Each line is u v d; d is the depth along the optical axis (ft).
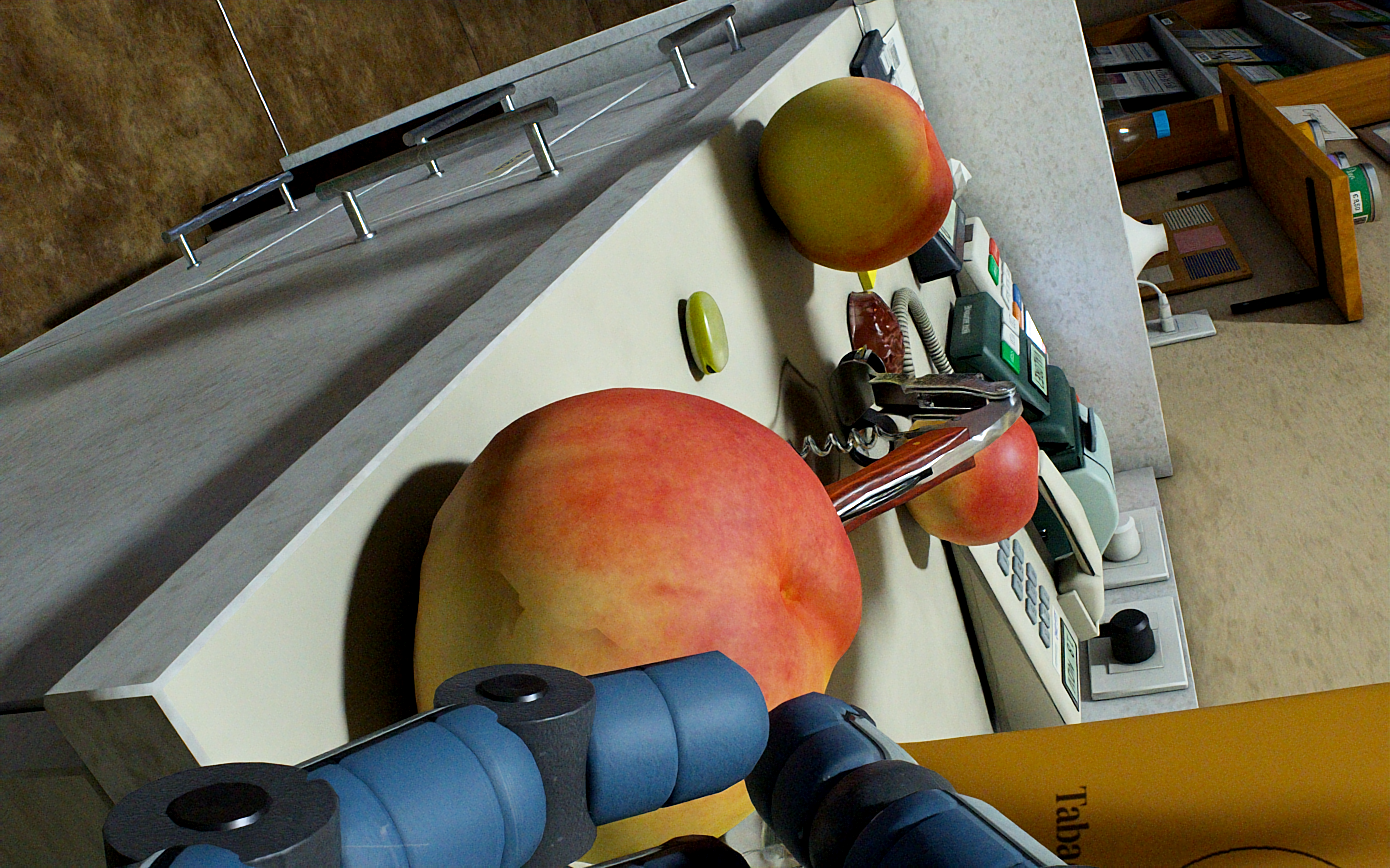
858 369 1.603
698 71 2.773
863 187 1.383
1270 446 3.694
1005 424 1.200
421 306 1.249
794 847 0.395
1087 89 3.204
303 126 4.854
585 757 0.344
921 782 0.371
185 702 0.479
